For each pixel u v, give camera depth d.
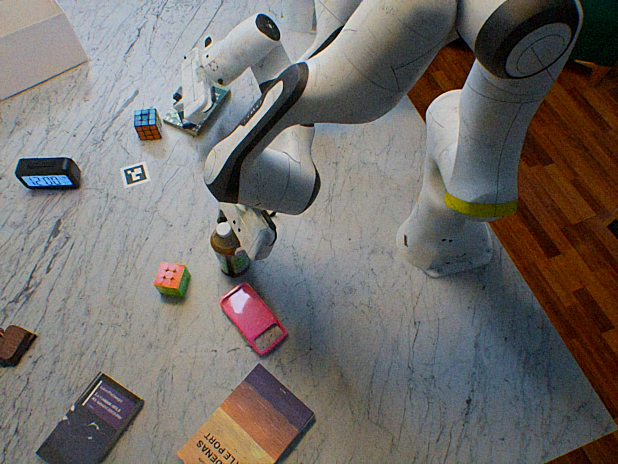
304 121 0.603
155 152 1.239
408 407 0.945
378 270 1.084
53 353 0.992
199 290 1.059
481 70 0.640
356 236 1.125
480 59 0.513
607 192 2.112
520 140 0.714
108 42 1.432
